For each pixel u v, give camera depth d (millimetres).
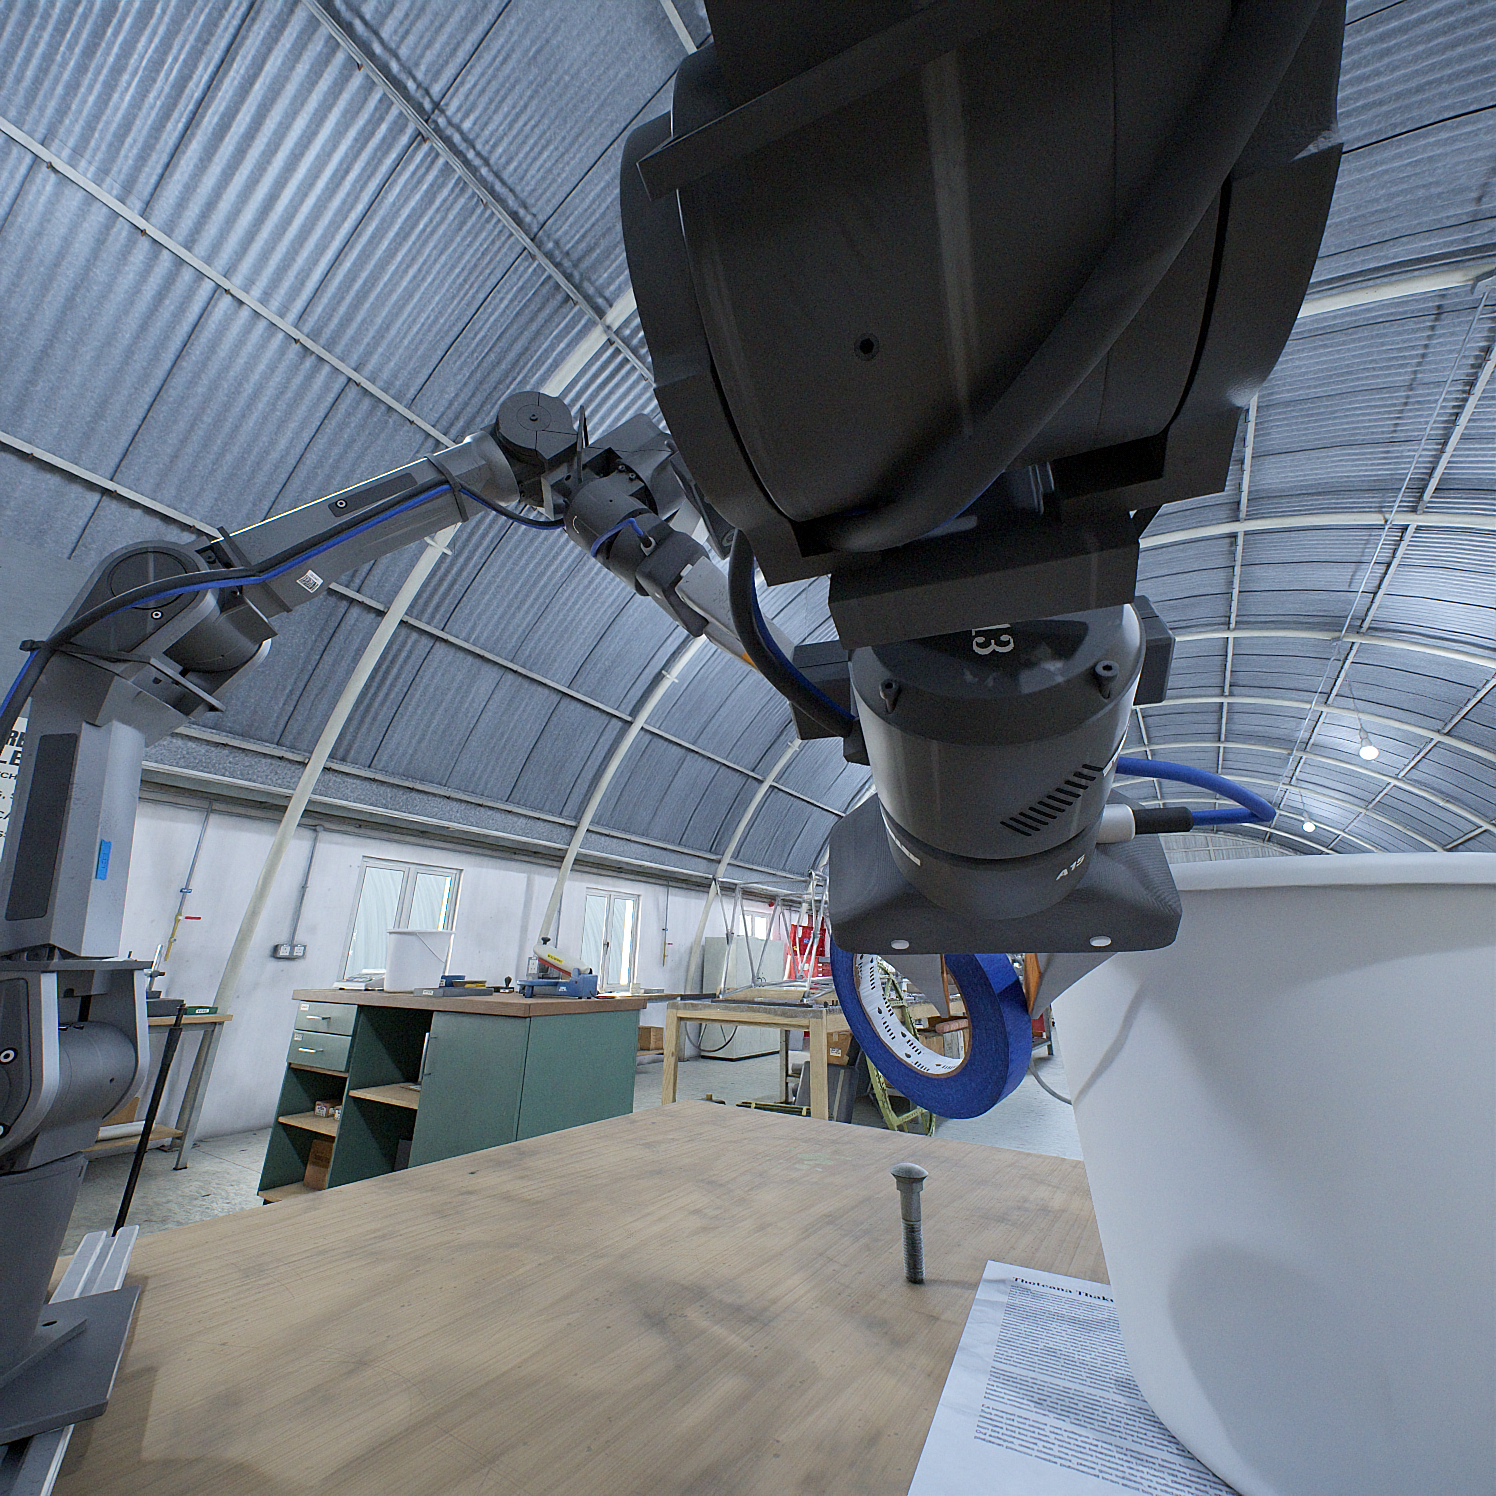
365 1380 380
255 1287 486
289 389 3642
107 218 2959
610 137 3394
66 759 387
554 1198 669
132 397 3330
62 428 3248
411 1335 425
